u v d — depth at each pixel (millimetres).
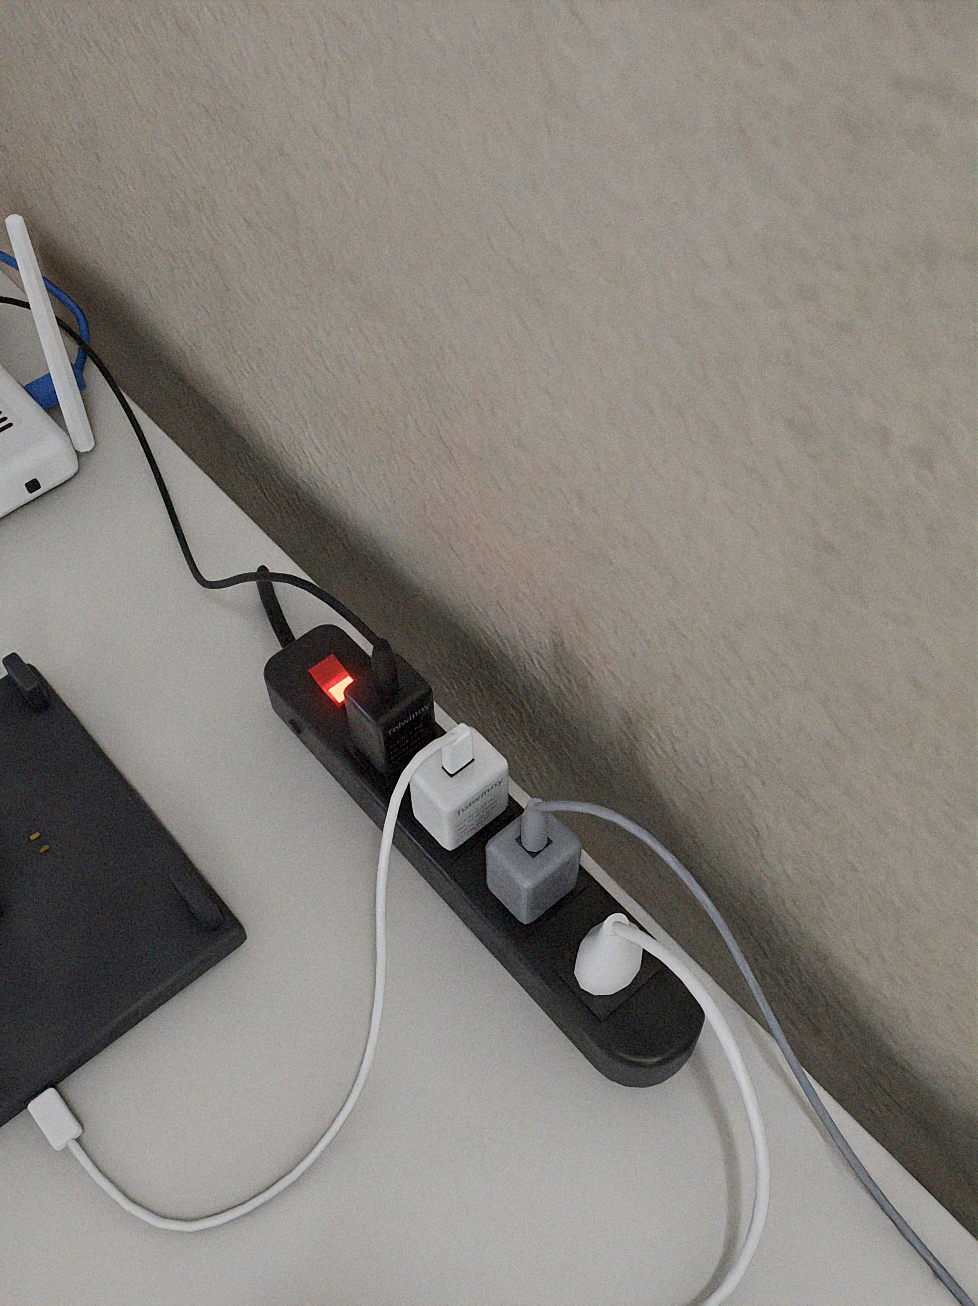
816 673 400
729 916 559
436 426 512
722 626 428
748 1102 417
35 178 740
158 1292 452
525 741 634
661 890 604
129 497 669
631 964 466
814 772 435
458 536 556
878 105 263
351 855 550
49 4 577
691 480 394
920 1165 550
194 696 597
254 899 539
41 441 646
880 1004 494
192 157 549
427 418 514
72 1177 475
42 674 605
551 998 486
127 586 635
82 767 557
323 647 574
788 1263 456
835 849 453
